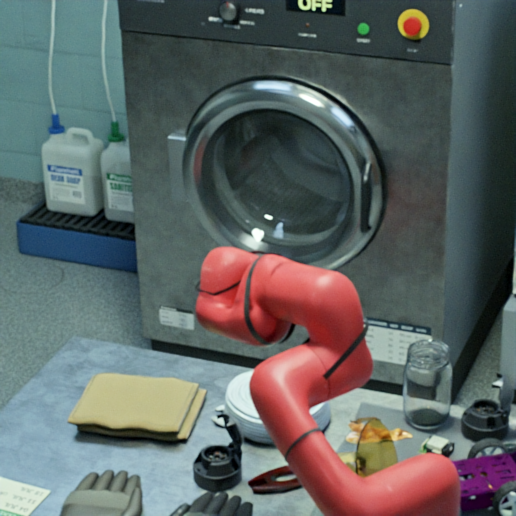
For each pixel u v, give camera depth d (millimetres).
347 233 3610
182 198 3758
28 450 2333
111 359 2580
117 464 2292
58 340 4378
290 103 3501
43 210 4905
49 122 5057
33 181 5195
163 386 2430
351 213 3585
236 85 3565
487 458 2202
